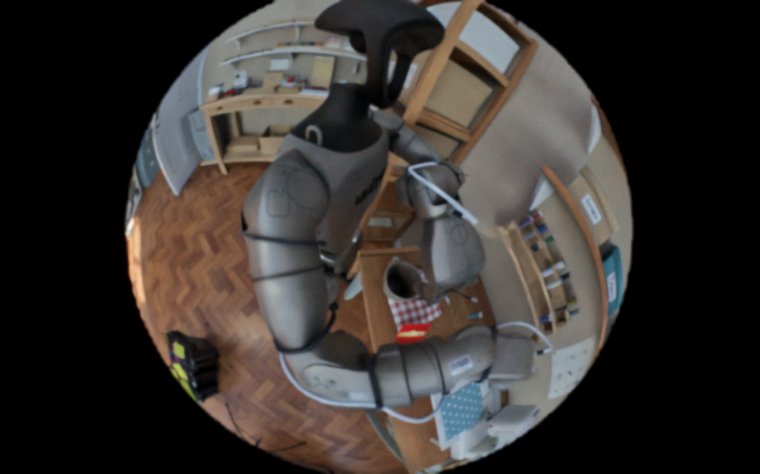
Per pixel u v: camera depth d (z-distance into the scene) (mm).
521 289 439
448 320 464
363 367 113
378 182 256
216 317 654
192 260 746
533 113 327
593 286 166
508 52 242
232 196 1182
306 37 713
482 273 623
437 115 522
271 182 100
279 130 1474
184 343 260
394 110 661
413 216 1114
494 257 571
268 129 1383
